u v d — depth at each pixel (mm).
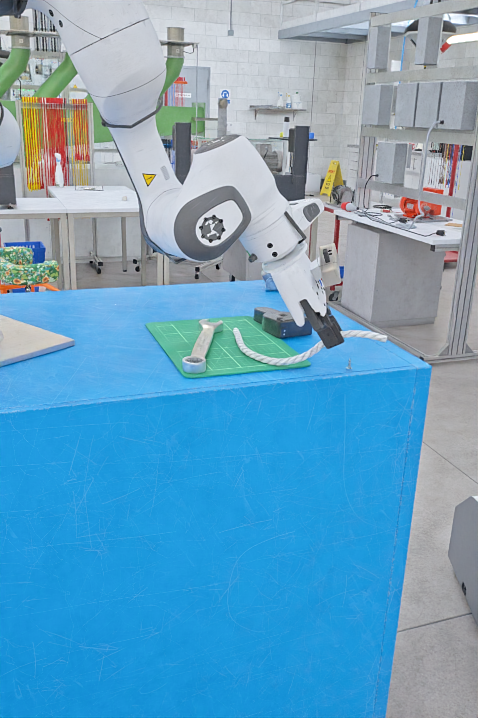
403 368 1153
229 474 1097
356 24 10449
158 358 1158
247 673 1253
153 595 1124
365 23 10491
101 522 1047
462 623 2023
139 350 1193
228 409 1058
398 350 1237
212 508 1108
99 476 1020
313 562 1219
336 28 11083
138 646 1148
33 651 1081
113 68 819
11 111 5993
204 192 917
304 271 1005
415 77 4184
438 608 2082
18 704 1104
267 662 1261
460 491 2738
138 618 1129
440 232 3971
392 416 1172
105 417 992
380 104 4443
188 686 1214
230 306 1479
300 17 12294
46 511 1009
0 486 972
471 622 2028
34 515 1005
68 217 4565
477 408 3528
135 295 1540
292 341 1267
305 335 1303
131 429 1013
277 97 12624
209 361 1142
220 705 1256
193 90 12071
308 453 1137
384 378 1140
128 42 812
